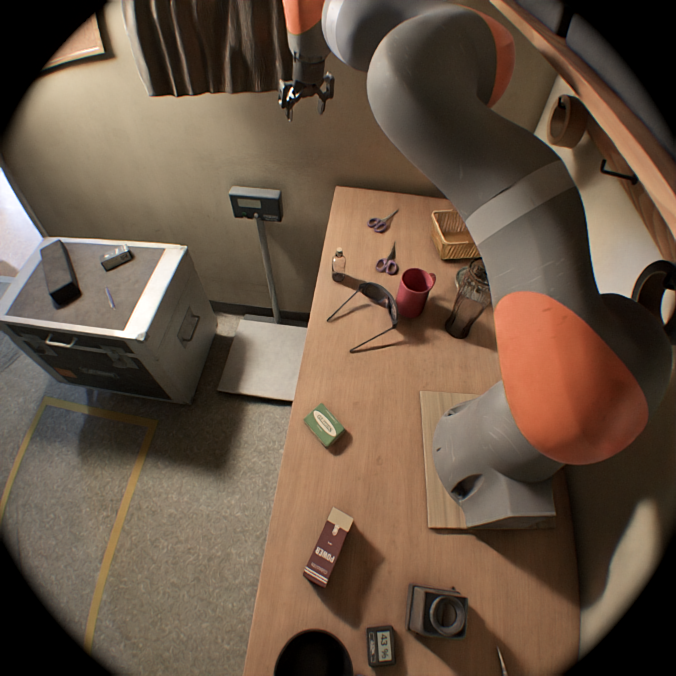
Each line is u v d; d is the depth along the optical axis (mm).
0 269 2120
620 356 318
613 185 621
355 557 608
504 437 521
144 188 1336
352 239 1062
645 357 321
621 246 595
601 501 571
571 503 658
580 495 634
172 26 785
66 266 1208
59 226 1552
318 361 825
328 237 1063
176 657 1107
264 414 1648
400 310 899
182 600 1219
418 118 371
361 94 978
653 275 432
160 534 1343
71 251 1349
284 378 1686
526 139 353
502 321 398
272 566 594
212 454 1536
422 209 1155
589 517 595
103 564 1259
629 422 320
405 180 1186
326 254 1022
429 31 352
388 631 530
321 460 701
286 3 582
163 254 1344
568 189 348
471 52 357
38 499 1366
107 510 1376
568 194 347
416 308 873
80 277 1271
